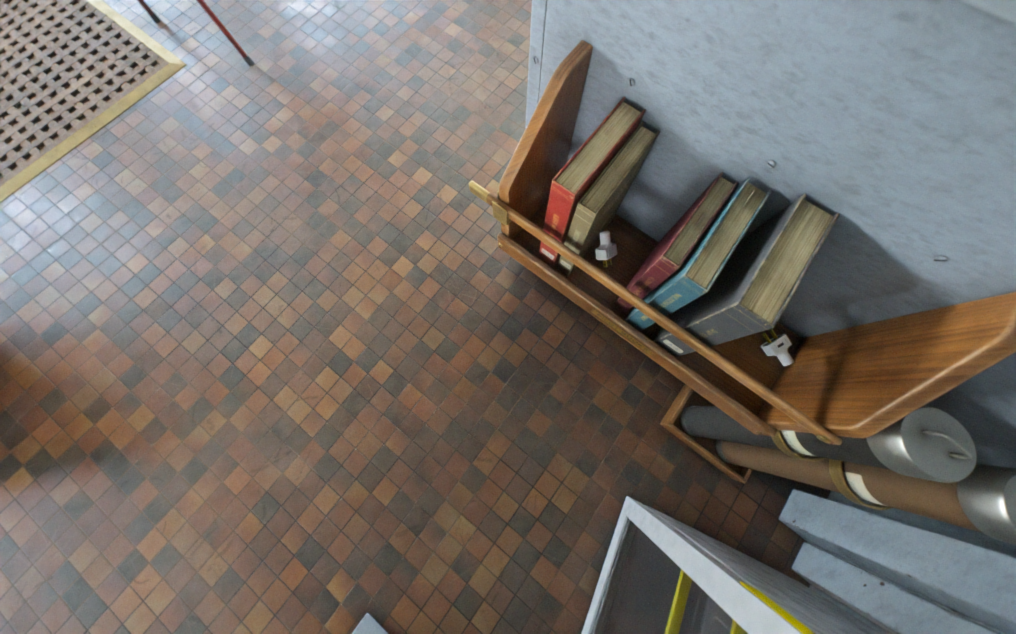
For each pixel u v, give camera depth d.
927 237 0.353
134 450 1.046
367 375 1.100
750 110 0.361
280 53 1.431
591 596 0.949
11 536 0.992
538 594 0.950
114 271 1.190
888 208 0.353
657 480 1.022
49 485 1.024
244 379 1.097
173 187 1.272
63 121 1.330
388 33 1.458
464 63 1.417
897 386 0.380
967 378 0.344
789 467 0.747
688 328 0.461
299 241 1.217
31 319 1.148
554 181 0.405
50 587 0.961
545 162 0.522
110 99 1.369
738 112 0.370
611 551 0.943
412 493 1.014
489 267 1.192
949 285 0.376
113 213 1.245
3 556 0.980
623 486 1.018
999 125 0.268
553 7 0.409
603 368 1.105
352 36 1.454
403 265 1.194
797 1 0.280
